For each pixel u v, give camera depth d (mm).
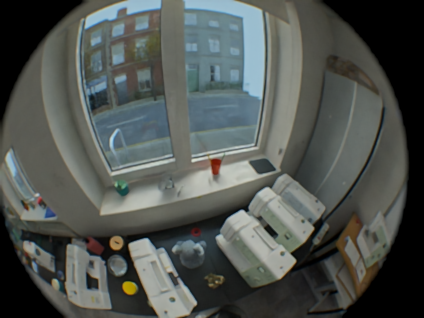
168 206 727
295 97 551
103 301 259
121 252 569
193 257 548
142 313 313
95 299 221
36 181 288
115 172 698
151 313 328
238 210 910
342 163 523
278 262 370
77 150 465
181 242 677
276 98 695
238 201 940
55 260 330
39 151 247
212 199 813
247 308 684
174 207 749
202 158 865
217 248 697
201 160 857
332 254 433
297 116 613
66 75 252
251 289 461
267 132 888
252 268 437
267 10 207
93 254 555
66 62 202
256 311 627
